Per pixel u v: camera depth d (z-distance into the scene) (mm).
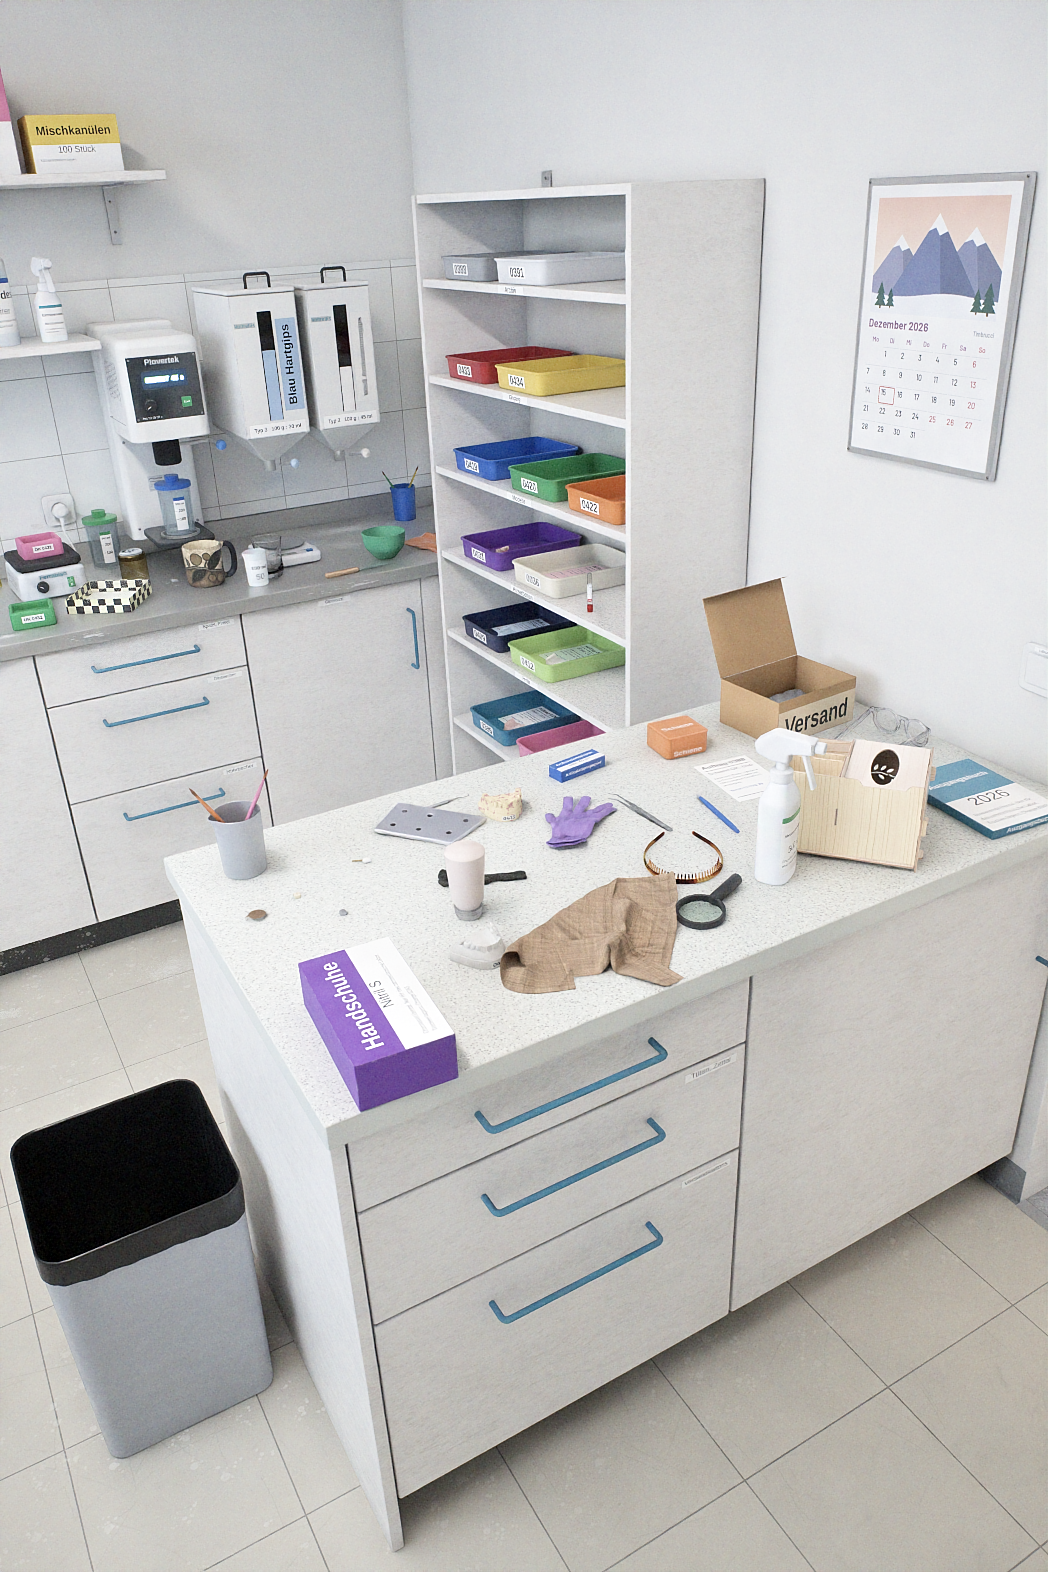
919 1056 1893
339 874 1752
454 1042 1309
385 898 1687
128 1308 1709
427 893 1694
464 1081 1353
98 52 2798
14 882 2880
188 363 2831
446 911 1650
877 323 1965
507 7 2680
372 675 3163
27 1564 1692
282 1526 1730
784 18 1984
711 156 2227
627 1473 1783
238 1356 1866
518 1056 1382
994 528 1883
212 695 2955
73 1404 1922
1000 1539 1671
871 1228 2031
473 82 2889
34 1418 1902
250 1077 1686
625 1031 1506
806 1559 1658
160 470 3116
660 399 2183
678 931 1582
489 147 2902
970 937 1835
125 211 2957
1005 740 1974
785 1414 1859
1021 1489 1734
